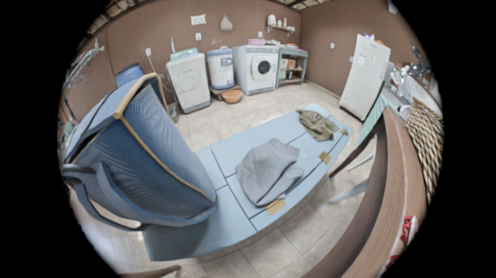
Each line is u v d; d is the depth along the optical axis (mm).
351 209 500
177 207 145
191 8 724
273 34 1703
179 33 951
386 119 128
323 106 1647
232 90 1714
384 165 112
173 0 448
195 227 218
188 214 199
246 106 1555
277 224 544
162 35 810
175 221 98
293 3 1128
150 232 158
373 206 73
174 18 716
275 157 358
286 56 2262
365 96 1063
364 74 918
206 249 172
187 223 124
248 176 328
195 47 1260
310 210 586
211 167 374
